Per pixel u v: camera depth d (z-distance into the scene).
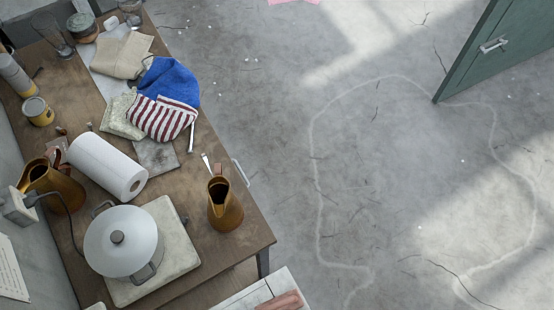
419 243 2.412
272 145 2.624
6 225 1.189
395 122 2.700
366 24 2.988
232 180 1.594
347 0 3.066
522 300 2.305
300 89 2.779
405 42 2.935
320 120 2.696
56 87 1.731
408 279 2.336
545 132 2.693
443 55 2.900
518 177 2.574
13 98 1.708
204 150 1.638
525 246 2.416
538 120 2.724
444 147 2.640
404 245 2.406
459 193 2.529
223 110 2.710
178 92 1.706
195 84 1.732
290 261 2.361
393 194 2.519
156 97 1.679
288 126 2.675
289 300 1.356
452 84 2.594
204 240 1.508
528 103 2.770
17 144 1.632
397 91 2.786
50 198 1.422
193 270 1.468
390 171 2.574
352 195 2.512
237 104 2.728
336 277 2.333
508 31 2.316
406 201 2.504
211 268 1.472
